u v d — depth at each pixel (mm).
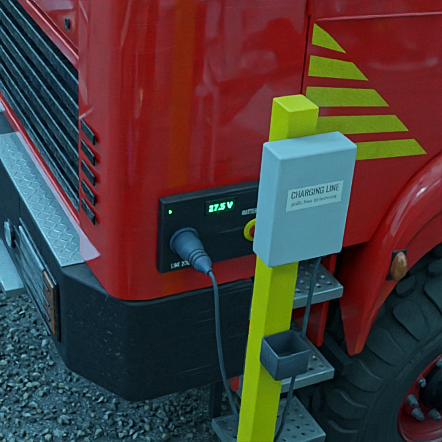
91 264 2602
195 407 4124
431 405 3509
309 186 1864
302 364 2119
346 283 2910
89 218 2503
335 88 2428
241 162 2417
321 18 2296
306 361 2120
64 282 2634
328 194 1898
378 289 2813
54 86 2630
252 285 2814
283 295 2100
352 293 2885
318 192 1883
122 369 2650
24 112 3089
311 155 1826
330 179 1880
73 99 2503
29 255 2836
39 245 2823
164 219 2358
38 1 2627
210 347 2714
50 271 2734
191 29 2152
